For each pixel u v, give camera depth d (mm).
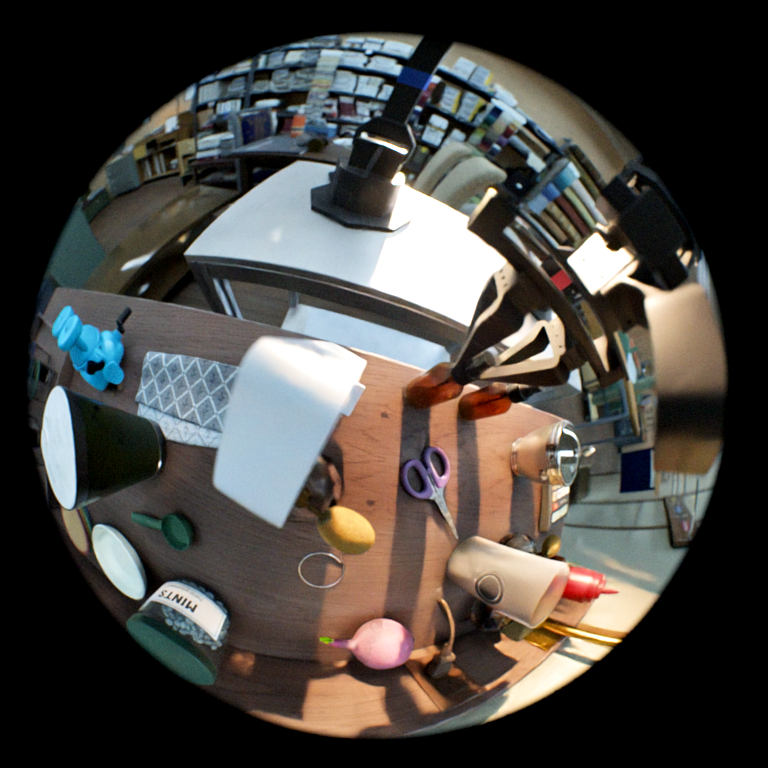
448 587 190
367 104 786
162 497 123
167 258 758
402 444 230
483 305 127
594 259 53
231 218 219
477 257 391
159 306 169
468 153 678
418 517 211
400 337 1011
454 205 645
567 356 95
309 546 167
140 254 459
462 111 702
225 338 196
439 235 365
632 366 1857
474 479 248
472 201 1299
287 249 234
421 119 1016
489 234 72
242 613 107
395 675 86
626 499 682
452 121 1008
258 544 150
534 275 75
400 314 305
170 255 769
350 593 159
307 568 157
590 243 56
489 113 590
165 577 84
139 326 151
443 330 325
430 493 216
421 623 161
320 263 243
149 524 97
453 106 671
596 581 85
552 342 108
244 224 224
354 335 933
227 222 215
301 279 252
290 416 63
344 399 66
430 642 149
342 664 102
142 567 66
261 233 229
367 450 216
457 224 425
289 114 800
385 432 228
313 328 878
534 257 458
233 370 179
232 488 69
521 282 83
